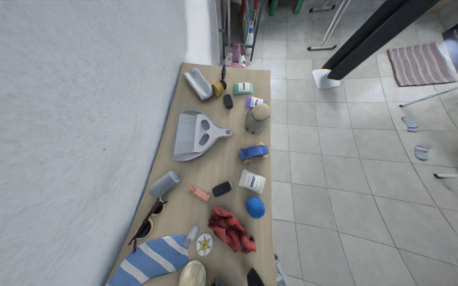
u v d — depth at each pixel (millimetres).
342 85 1593
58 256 265
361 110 1482
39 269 251
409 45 1722
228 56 1482
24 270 238
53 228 248
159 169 429
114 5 313
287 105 1515
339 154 1322
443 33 1738
